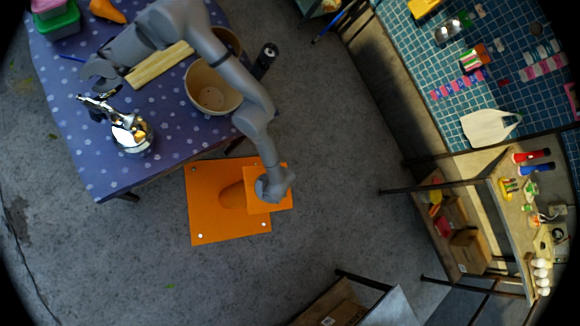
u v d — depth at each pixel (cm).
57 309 112.5
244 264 155.1
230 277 150.5
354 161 201.5
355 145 204.8
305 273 169.0
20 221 113.2
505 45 123.7
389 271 195.7
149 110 79.1
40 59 68.2
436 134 188.7
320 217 180.9
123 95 76.8
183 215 147.0
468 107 156.4
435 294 210.9
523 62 120.1
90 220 127.8
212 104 86.9
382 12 173.4
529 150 139.7
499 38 124.5
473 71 143.6
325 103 200.9
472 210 190.1
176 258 141.2
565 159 120.5
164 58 83.0
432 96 172.4
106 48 47.0
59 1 60.7
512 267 178.3
